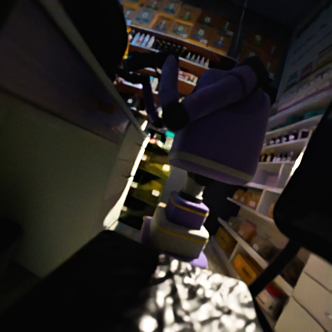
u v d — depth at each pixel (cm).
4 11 8.4
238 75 31.3
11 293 38.6
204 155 39.7
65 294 10.9
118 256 19.1
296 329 45.9
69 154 48.3
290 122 105.2
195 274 21.2
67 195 47.8
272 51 147.4
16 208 47.8
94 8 26.5
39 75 12.7
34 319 8.2
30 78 12.0
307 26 142.1
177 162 46.2
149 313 12.3
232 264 107.8
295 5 148.8
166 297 15.0
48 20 11.8
